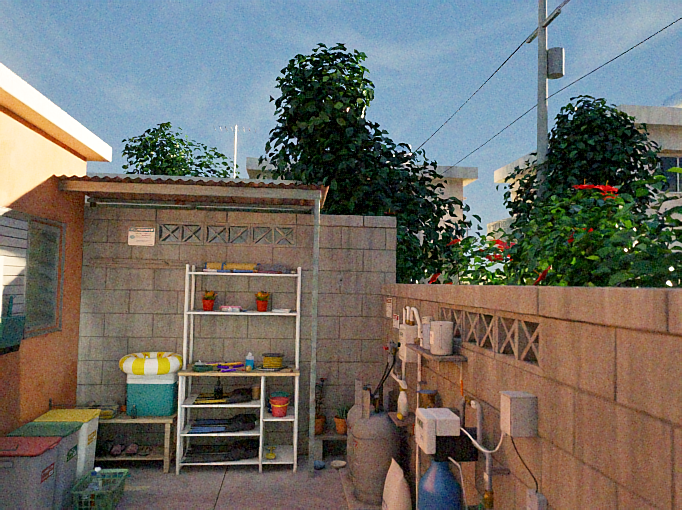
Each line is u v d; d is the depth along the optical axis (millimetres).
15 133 3316
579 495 1507
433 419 2102
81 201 4397
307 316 4612
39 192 3654
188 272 4216
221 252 4561
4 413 3269
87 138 4077
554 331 1670
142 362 3974
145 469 4127
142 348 4457
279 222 4606
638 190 2381
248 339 4548
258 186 4082
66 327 4160
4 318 3076
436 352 2520
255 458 4168
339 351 4621
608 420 1382
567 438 1577
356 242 4681
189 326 4504
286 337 4581
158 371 3998
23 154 3422
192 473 4062
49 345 3869
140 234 4496
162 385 4141
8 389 3309
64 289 4105
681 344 1132
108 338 4434
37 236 3752
